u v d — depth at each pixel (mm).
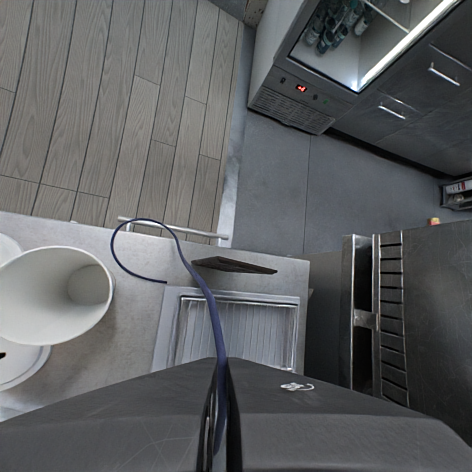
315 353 651
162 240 369
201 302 359
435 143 1741
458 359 393
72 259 263
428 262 449
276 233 1506
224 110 1464
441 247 435
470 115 1486
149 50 1323
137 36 1306
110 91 1217
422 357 436
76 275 316
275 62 1177
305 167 1665
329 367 598
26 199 1032
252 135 1523
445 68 1213
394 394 472
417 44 1069
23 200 1027
